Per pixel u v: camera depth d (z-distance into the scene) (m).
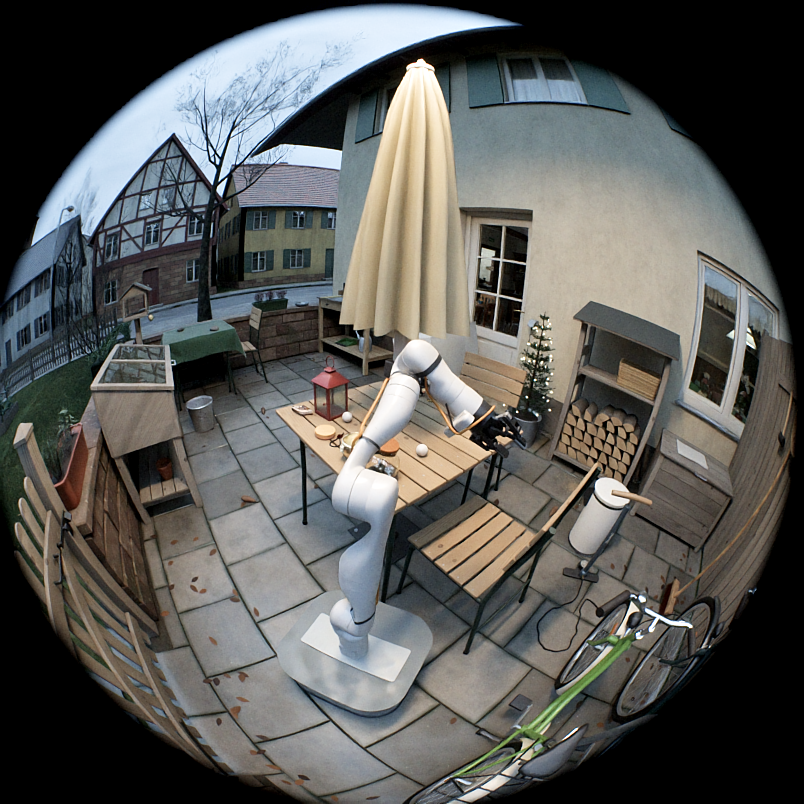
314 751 0.493
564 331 2.465
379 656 0.793
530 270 2.533
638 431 1.856
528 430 2.498
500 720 0.651
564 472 2.277
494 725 0.630
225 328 2.967
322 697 0.750
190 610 1.028
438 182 0.825
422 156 0.761
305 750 0.488
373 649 0.819
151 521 1.468
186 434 2.431
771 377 0.551
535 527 1.754
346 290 1.105
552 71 1.072
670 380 1.739
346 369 4.073
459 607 1.270
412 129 0.767
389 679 0.708
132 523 1.267
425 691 0.854
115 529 0.923
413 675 0.731
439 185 0.828
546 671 0.853
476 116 2.123
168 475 1.608
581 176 1.717
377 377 3.873
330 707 0.744
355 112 3.357
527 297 2.654
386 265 0.919
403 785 0.324
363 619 0.625
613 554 1.450
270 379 3.663
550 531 0.645
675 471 1.411
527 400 2.531
